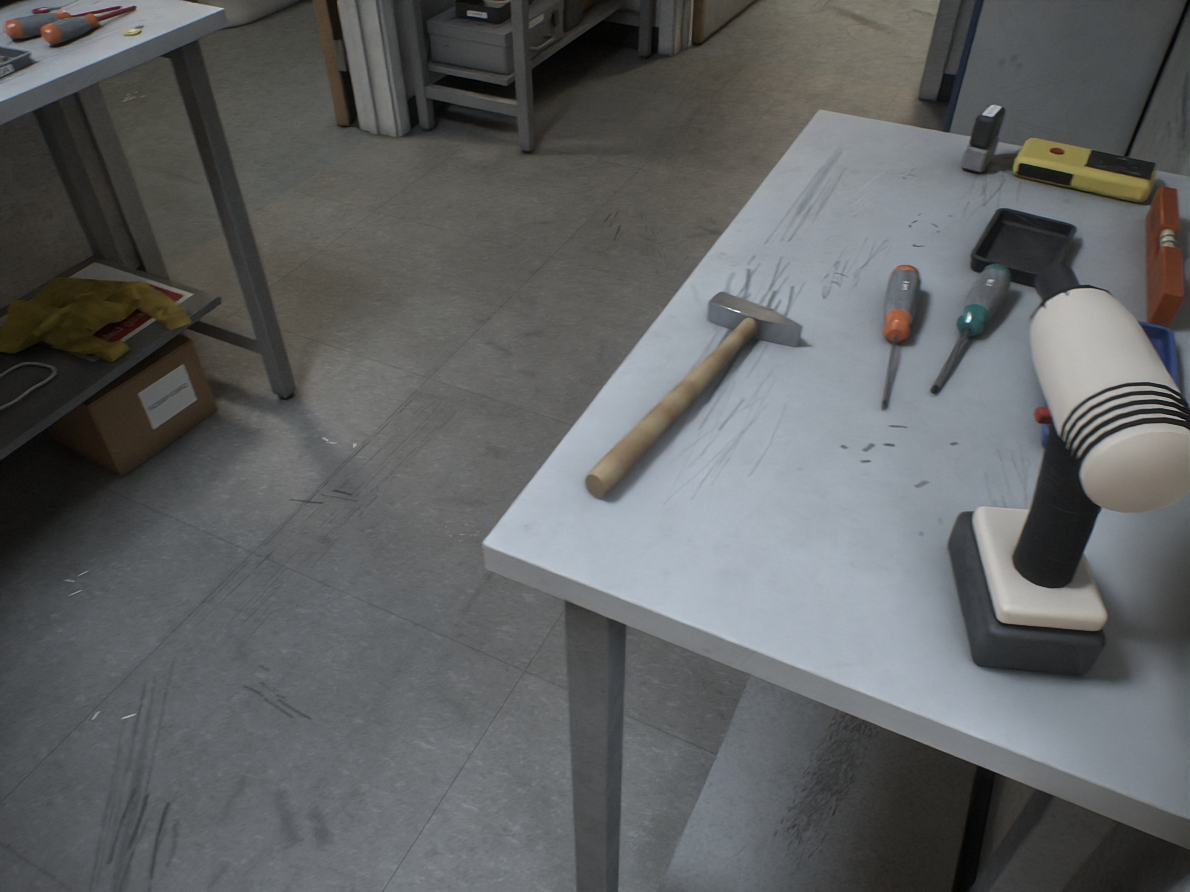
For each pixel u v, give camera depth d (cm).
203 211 280.6
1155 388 47.5
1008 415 78.9
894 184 110.1
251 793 143.4
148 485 193.6
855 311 90.5
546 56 317.5
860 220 103.7
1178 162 152.6
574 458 75.2
